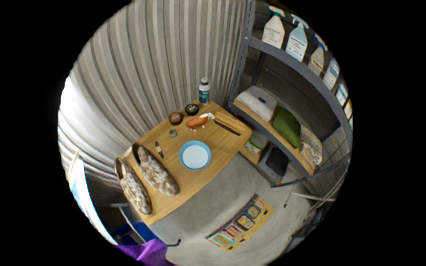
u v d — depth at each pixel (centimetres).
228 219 57.7
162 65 31.4
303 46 12.1
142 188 28.0
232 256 27.1
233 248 34.8
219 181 78.6
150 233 37.4
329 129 26.7
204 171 37.2
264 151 82.5
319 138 38.0
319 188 39.9
